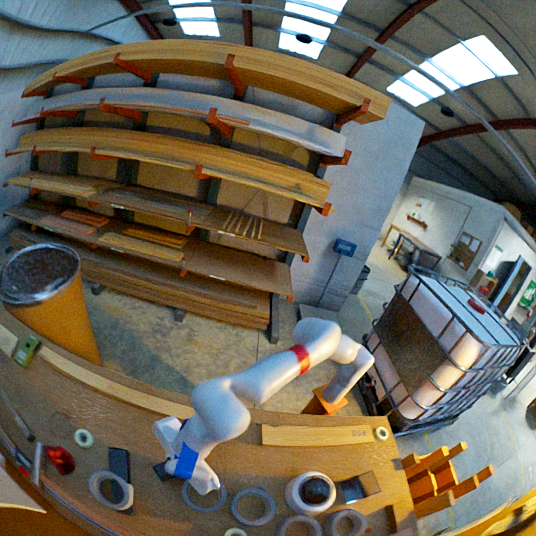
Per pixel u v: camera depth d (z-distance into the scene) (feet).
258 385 1.203
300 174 5.765
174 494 1.205
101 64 3.192
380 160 7.036
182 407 1.890
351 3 6.534
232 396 1.099
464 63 7.284
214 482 1.097
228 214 6.809
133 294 6.442
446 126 16.285
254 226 6.348
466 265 14.441
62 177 5.301
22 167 5.599
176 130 6.312
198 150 5.323
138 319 6.126
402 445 4.901
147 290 6.384
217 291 6.797
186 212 5.513
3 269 1.996
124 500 0.832
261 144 6.742
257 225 6.713
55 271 2.680
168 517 0.978
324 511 1.380
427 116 16.406
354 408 5.816
